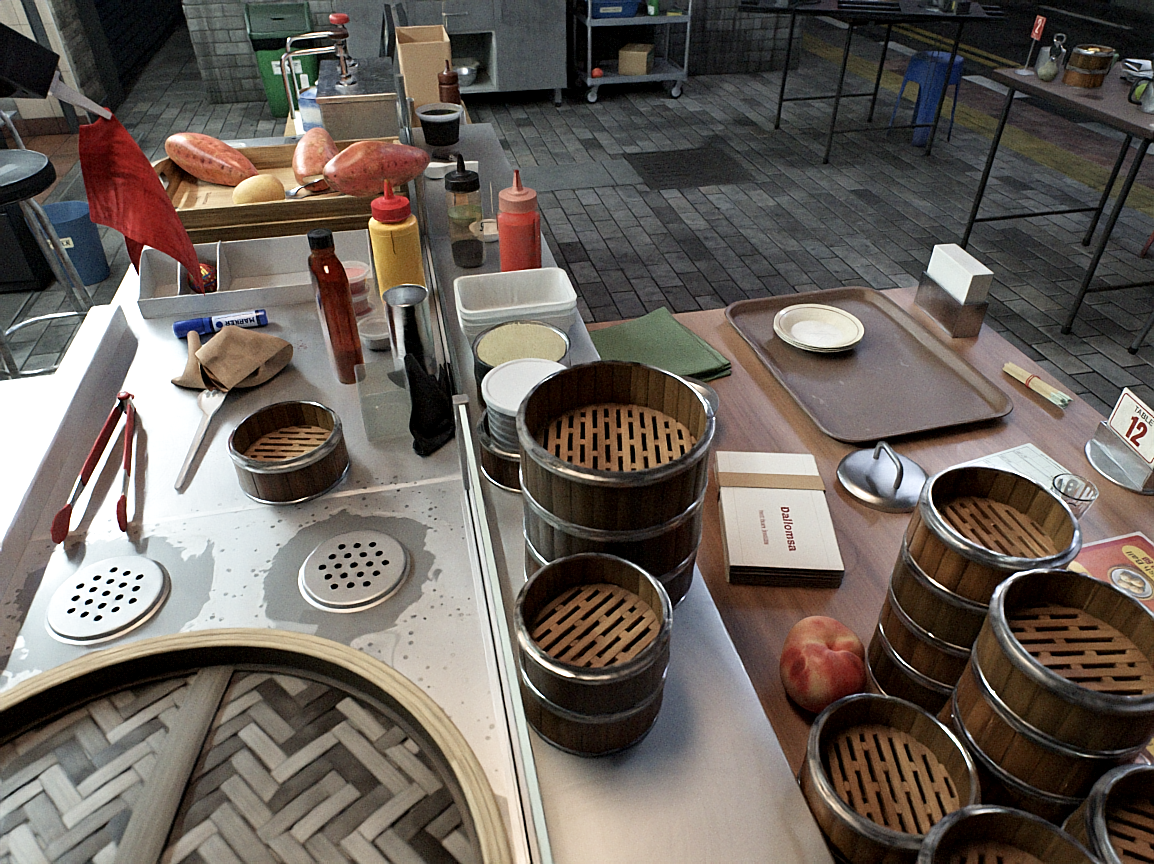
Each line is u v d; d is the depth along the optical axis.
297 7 4.827
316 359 1.184
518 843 0.617
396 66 4.878
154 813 0.489
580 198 3.987
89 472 0.955
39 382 1.216
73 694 0.573
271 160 1.604
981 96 5.491
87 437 1.032
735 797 0.648
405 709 0.550
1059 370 2.714
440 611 0.802
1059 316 3.017
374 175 1.333
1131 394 1.072
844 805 0.602
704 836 0.623
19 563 0.855
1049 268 3.344
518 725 0.550
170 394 1.111
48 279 3.273
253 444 0.979
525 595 0.664
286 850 0.479
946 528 0.677
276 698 0.576
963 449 1.138
